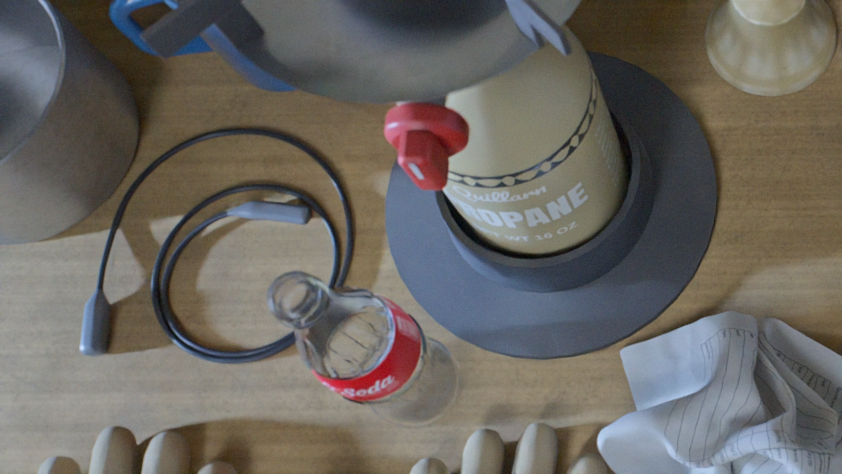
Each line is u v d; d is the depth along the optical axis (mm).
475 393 673
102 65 694
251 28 424
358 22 440
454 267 685
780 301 689
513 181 565
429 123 456
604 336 676
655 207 695
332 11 441
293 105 731
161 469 640
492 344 675
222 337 684
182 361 680
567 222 629
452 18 440
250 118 728
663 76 735
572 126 564
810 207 707
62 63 645
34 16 706
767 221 704
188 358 681
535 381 675
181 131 726
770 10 685
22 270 698
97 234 705
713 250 699
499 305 679
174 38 401
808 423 651
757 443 604
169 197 712
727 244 700
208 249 701
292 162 719
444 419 668
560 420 668
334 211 709
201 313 689
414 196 701
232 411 671
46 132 640
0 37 725
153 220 708
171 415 670
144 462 643
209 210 709
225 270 697
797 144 720
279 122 727
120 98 704
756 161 717
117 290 694
